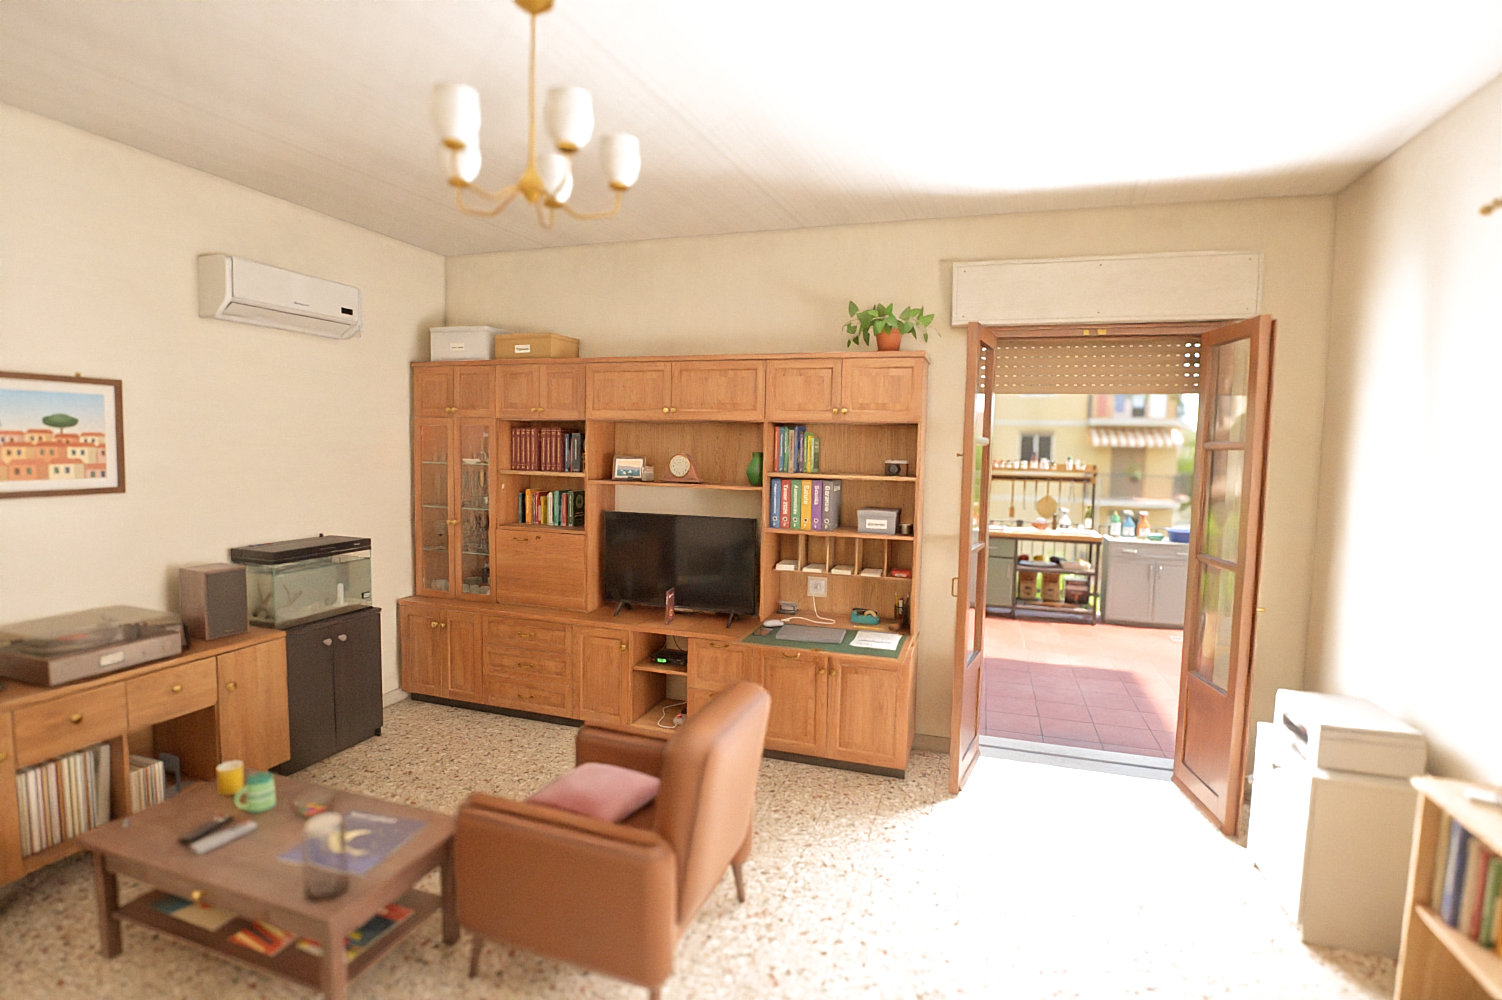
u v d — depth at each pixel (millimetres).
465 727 4316
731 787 2244
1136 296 3597
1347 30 2062
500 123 2853
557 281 4707
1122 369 3903
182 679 2958
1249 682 3138
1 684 2545
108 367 3053
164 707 2892
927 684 4122
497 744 4086
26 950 2308
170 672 2911
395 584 4670
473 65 2404
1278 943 2498
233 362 3584
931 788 3662
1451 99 2430
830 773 3815
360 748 3980
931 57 2306
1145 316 3586
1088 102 2574
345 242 4189
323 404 4099
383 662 4596
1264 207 3471
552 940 2110
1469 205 2394
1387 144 2814
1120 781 3761
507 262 4817
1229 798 3194
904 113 2706
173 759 3050
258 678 3286
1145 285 3581
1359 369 3115
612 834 2058
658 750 2727
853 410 3801
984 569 3905
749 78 2469
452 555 4655
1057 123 2751
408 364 4700
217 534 3543
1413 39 2088
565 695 4291
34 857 2535
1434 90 2376
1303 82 2370
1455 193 2472
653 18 2122
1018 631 6880
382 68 2426
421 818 2454
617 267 4568
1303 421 3476
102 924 2279
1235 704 3165
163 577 3305
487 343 4550
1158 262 3557
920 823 3315
